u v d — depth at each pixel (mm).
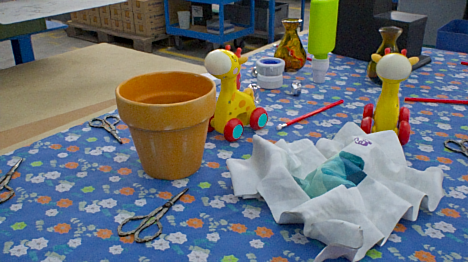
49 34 5155
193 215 614
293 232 581
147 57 1968
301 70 1150
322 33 996
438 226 589
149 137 645
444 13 3233
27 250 554
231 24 4298
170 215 614
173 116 618
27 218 611
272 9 4419
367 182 604
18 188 676
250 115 826
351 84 1058
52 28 1904
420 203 603
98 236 576
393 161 697
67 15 5109
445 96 988
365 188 604
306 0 6882
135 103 616
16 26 1785
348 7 1195
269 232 581
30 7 1643
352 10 1190
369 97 986
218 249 553
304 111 921
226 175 705
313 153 703
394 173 644
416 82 1067
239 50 768
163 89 740
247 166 659
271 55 1268
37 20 1845
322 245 558
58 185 683
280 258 538
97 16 4739
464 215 610
